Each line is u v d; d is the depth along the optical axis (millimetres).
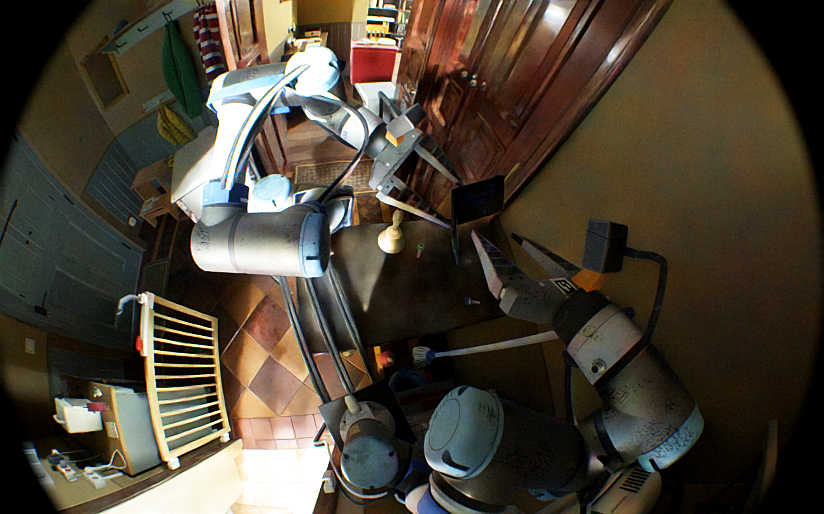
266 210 374
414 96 1023
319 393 451
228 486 708
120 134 541
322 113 246
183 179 631
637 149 232
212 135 742
